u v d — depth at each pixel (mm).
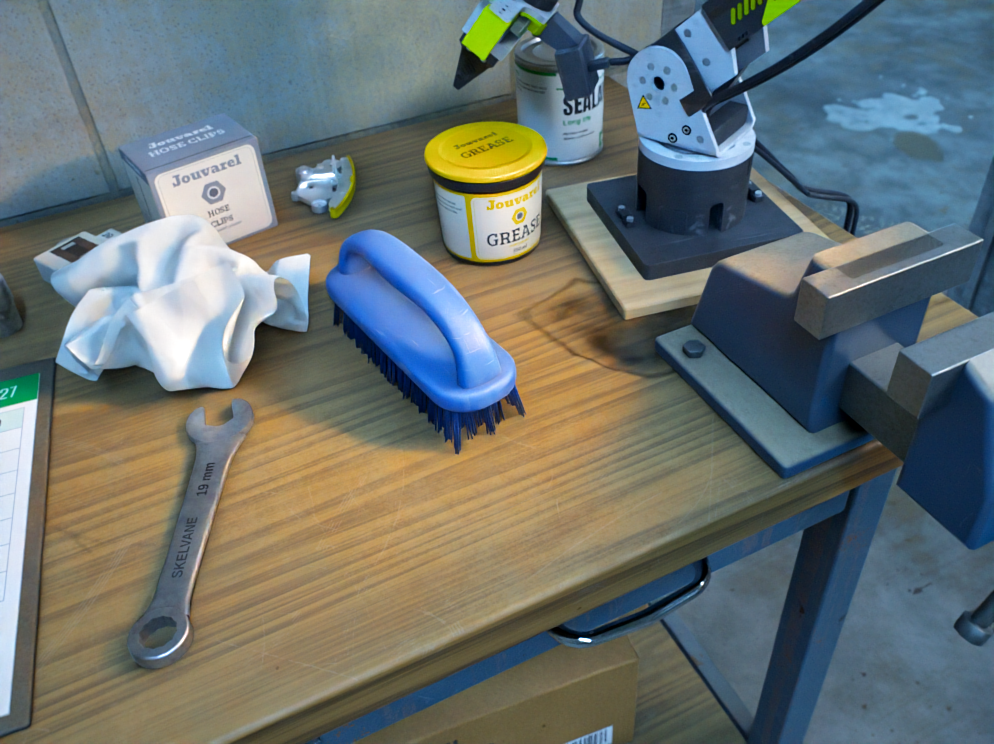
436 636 479
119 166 869
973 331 446
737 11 605
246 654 476
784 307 541
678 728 1101
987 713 1346
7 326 705
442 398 563
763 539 696
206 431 602
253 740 450
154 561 527
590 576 506
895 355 536
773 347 565
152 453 598
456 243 747
